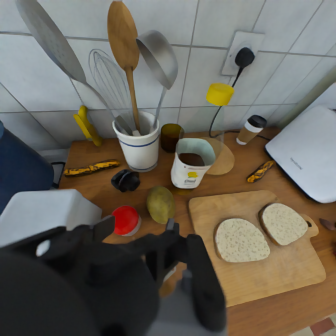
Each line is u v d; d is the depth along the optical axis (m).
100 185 0.344
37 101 0.312
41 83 0.284
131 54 0.226
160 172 0.386
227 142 0.497
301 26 0.295
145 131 0.360
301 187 0.379
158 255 0.079
